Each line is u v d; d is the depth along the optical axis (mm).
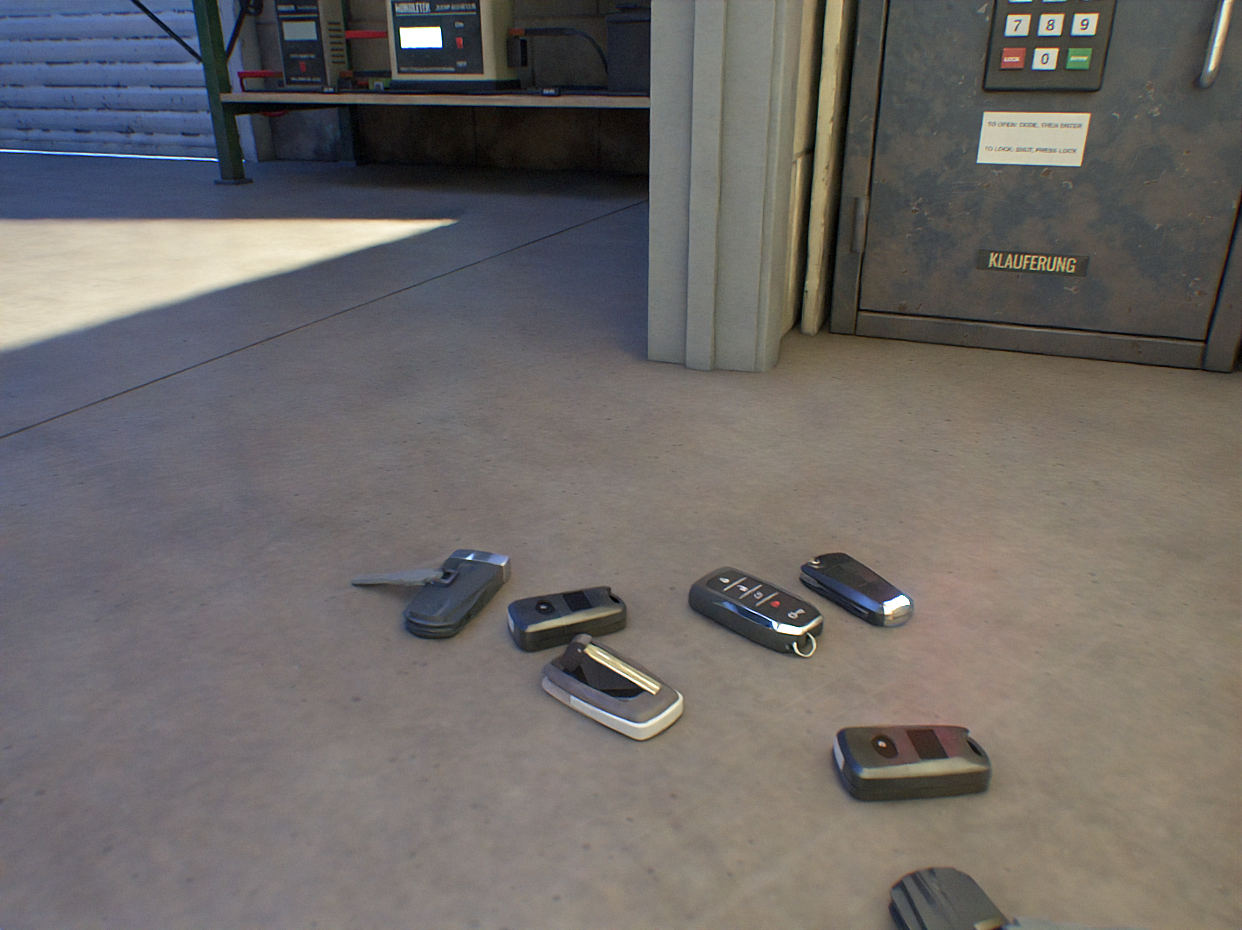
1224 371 975
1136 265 970
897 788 415
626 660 496
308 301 1290
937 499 703
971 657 519
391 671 510
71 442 819
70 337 1130
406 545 642
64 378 984
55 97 3293
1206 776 432
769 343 983
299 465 770
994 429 834
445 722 471
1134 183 944
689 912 365
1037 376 971
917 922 347
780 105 883
